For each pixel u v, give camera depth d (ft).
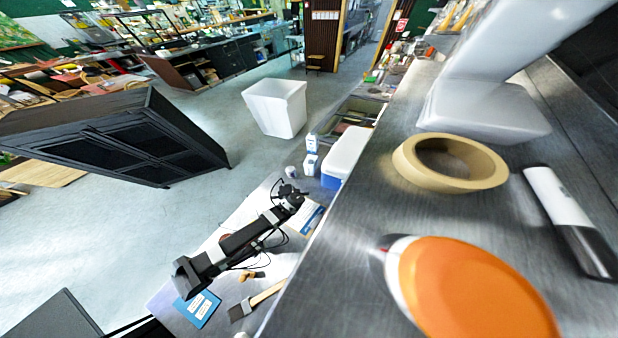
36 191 6.321
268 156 7.059
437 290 0.205
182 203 5.673
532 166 0.501
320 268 0.377
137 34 9.081
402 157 0.520
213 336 1.653
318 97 10.525
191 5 17.656
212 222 5.159
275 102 5.519
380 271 0.302
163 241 4.830
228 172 6.542
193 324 1.719
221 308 1.795
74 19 11.728
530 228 0.415
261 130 7.844
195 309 1.786
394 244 0.307
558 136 0.637
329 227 0.439
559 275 0.349
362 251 0.396
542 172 0.476
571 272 0.351
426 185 0.487
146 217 5.376
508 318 0.185
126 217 5.408
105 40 13.271
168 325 1.722
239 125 8.764
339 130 4.765
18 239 5.066
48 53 12.045
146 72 15.478
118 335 3.530
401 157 0.526
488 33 2.216
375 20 18.052
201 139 5.059
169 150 4.453
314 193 2.730
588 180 0.500
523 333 0.177
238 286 1.921
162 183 5.597
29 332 3.613
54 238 5.037
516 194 0.479
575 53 0.846
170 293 1.905
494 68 1.116
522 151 0.592
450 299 0.198
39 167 5.641
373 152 0.623
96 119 3.056
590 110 0.610
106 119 3.142
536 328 0.179
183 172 5.521
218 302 1.818
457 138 0.553
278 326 0.315
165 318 1.760
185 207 5.562
